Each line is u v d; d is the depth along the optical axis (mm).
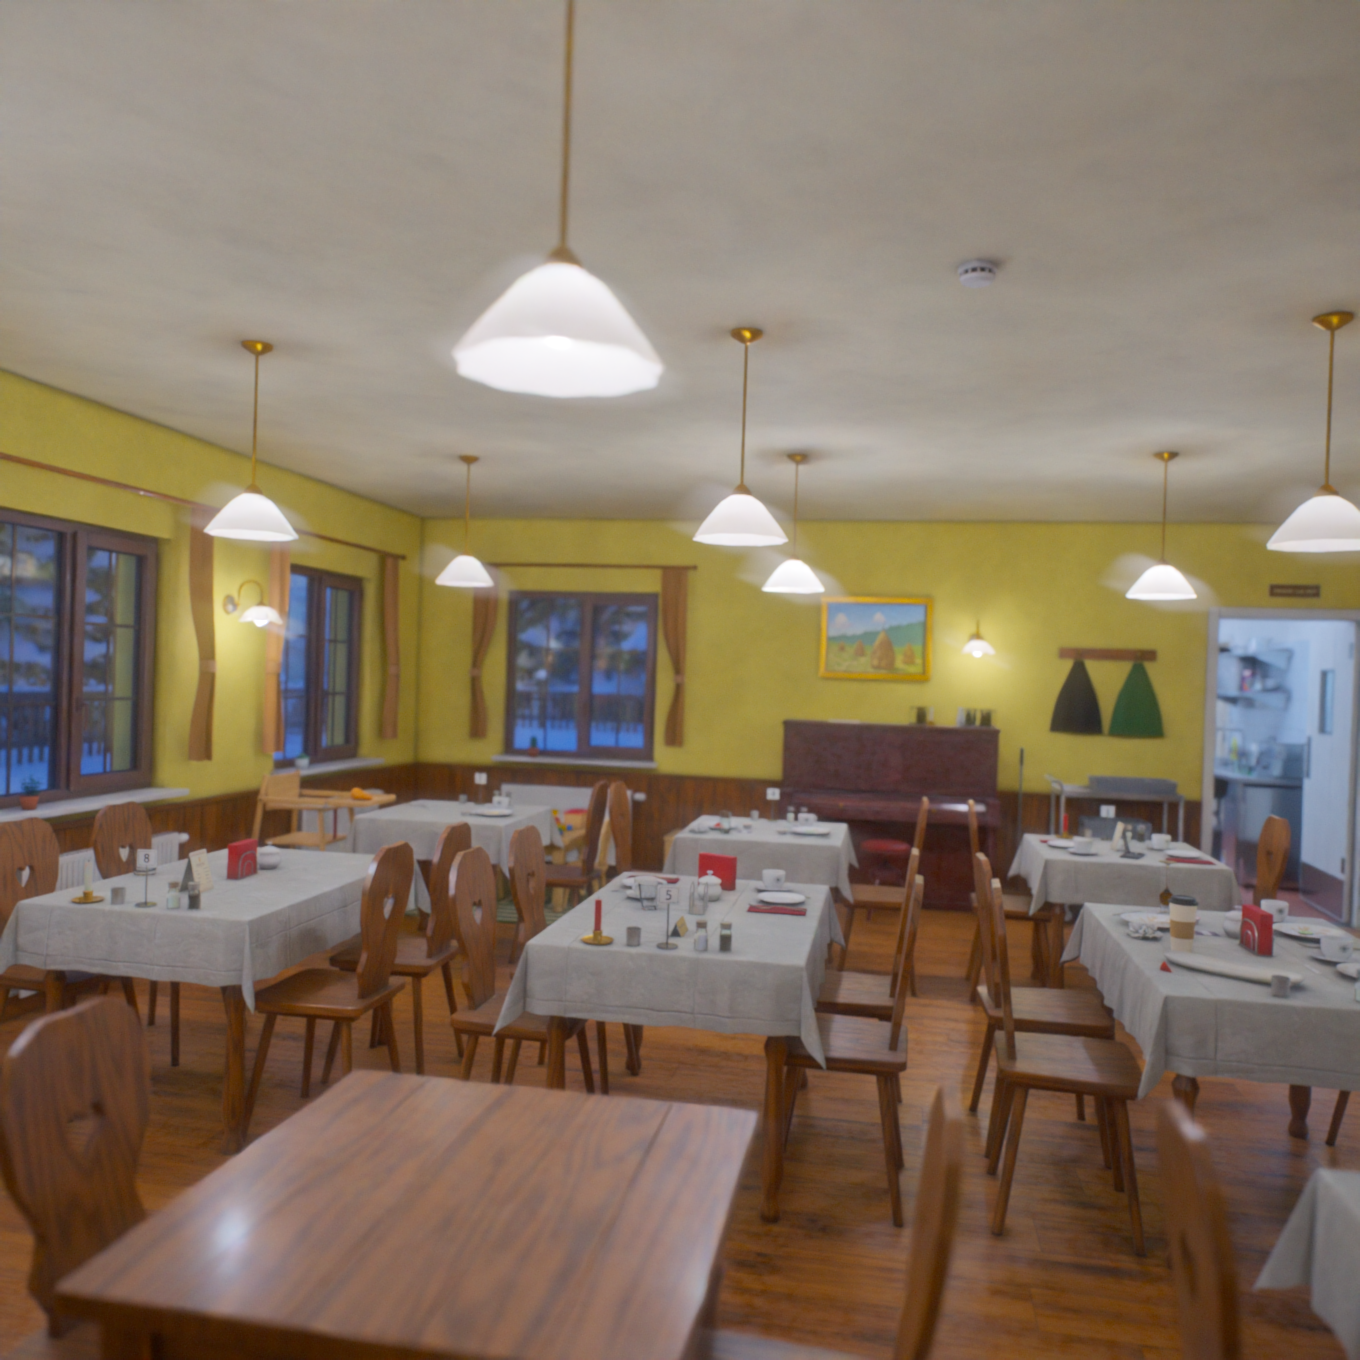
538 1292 1408
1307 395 4231
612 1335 1322
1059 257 2949
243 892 3758
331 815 7024
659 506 7587
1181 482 6086
